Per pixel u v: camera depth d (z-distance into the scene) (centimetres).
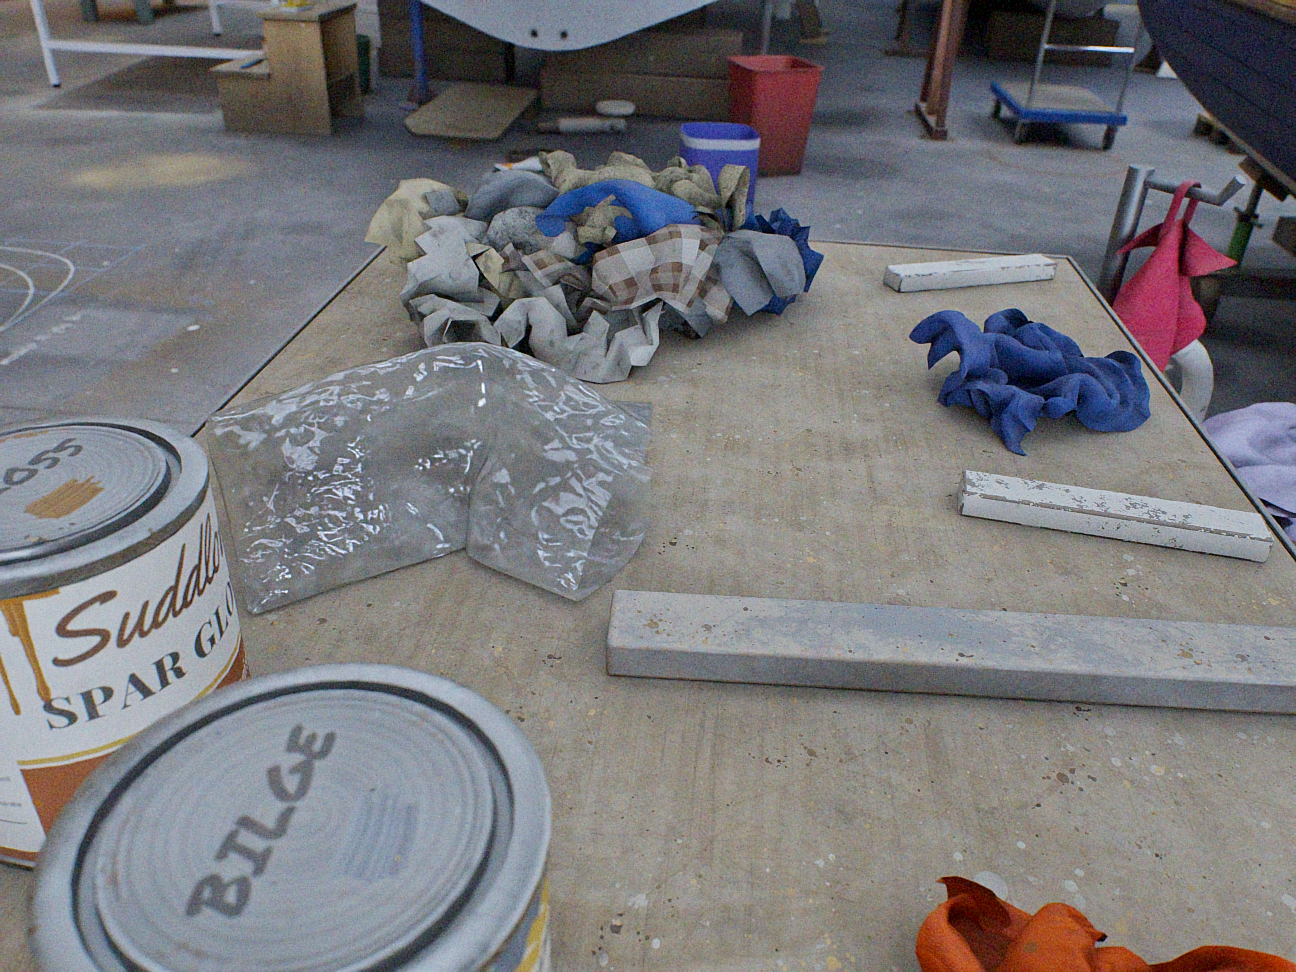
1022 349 69.4
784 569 52.9
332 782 23.4
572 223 76.1
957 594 51.6
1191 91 288.7
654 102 500.8
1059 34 691.0
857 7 952.2
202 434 62.8
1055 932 31.1
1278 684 43.7
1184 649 45.1
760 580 52.0
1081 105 481.9
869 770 41.3
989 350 68.3
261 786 23.2
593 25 375.8
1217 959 32.0
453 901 20.9
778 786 40.4
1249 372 264.4
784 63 420.6
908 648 44.6
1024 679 44.2
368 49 521.1
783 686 45.3
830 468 62.1
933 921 30.9
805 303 85.6
